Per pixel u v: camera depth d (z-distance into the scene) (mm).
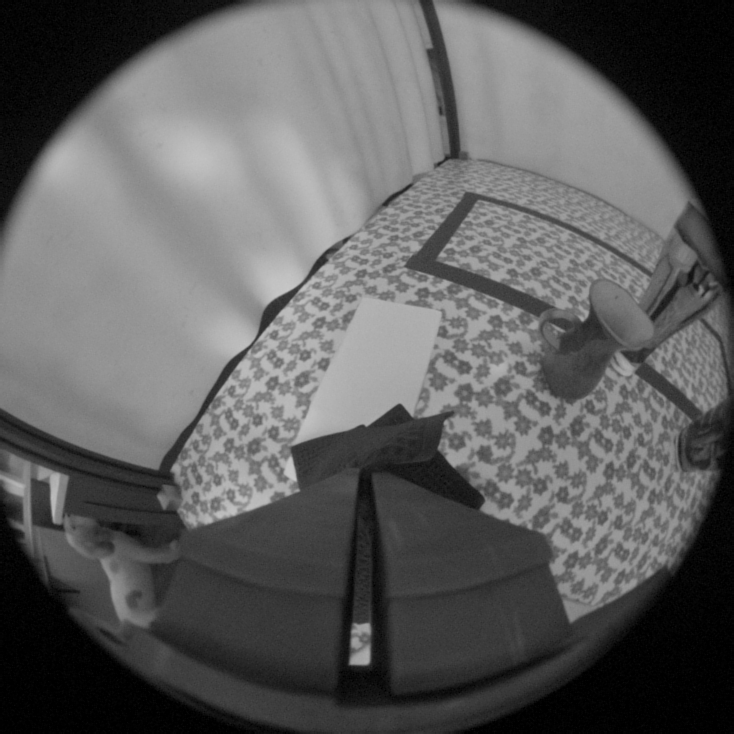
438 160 526
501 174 431
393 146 362
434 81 707
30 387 79
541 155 357
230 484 241
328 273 362
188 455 276
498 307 257
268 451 250
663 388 127
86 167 56
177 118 101
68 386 128
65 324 109
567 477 152
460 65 229
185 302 231
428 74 274
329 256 1647
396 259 338
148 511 559
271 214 267
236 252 277
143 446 248
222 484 243
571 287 238
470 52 175
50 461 85
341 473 93
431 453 100
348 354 270
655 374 140
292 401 272
